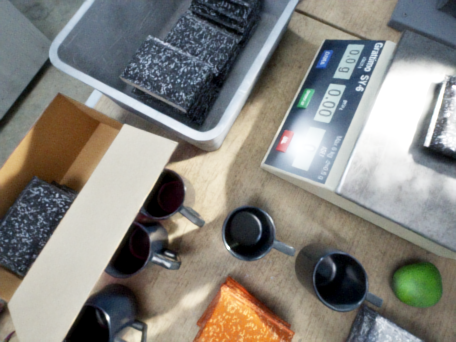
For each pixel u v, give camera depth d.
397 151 0.316
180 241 0.392
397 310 0.371
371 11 0.490
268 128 0.435
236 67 0.458
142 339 0.313
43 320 0.229
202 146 0.376
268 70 0.460
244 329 0.310
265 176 0.416
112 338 0.286
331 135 0.354
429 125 0.313
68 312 0.217
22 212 0.318
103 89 0.297
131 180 0.256
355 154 0.315
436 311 0.371
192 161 0.421
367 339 0.319
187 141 0.416
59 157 0.383
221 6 0.396
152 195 0.393
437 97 0.322
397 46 0.352
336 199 0.355
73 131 0.382
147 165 0.254
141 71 0.340
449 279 0.381
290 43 0.473
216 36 0.400
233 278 0.380
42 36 1.276
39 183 0.328
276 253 0.388
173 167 0.419
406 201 0.302
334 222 0.399
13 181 0.328
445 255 0.350
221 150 0.426
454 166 0.312
